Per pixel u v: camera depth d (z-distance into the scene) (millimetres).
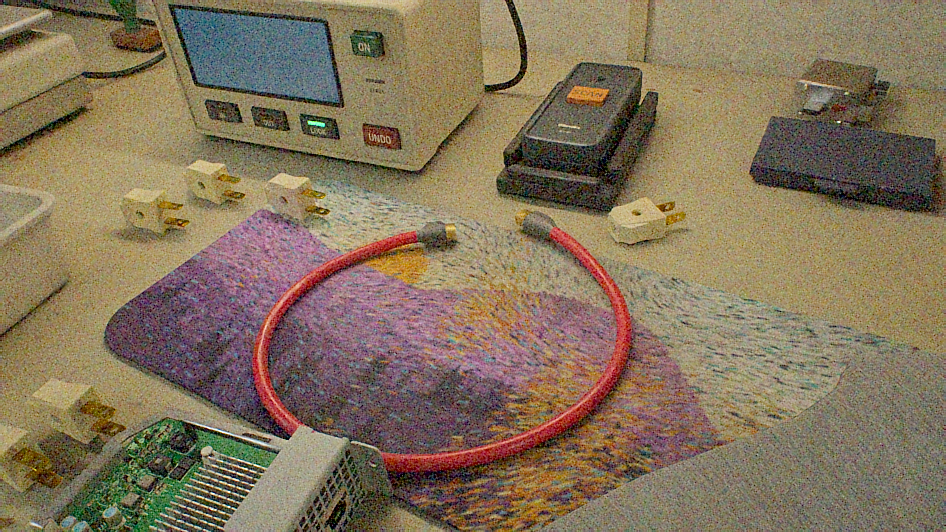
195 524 280
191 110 557
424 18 458
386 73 460
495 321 375
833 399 299
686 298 379
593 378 338
